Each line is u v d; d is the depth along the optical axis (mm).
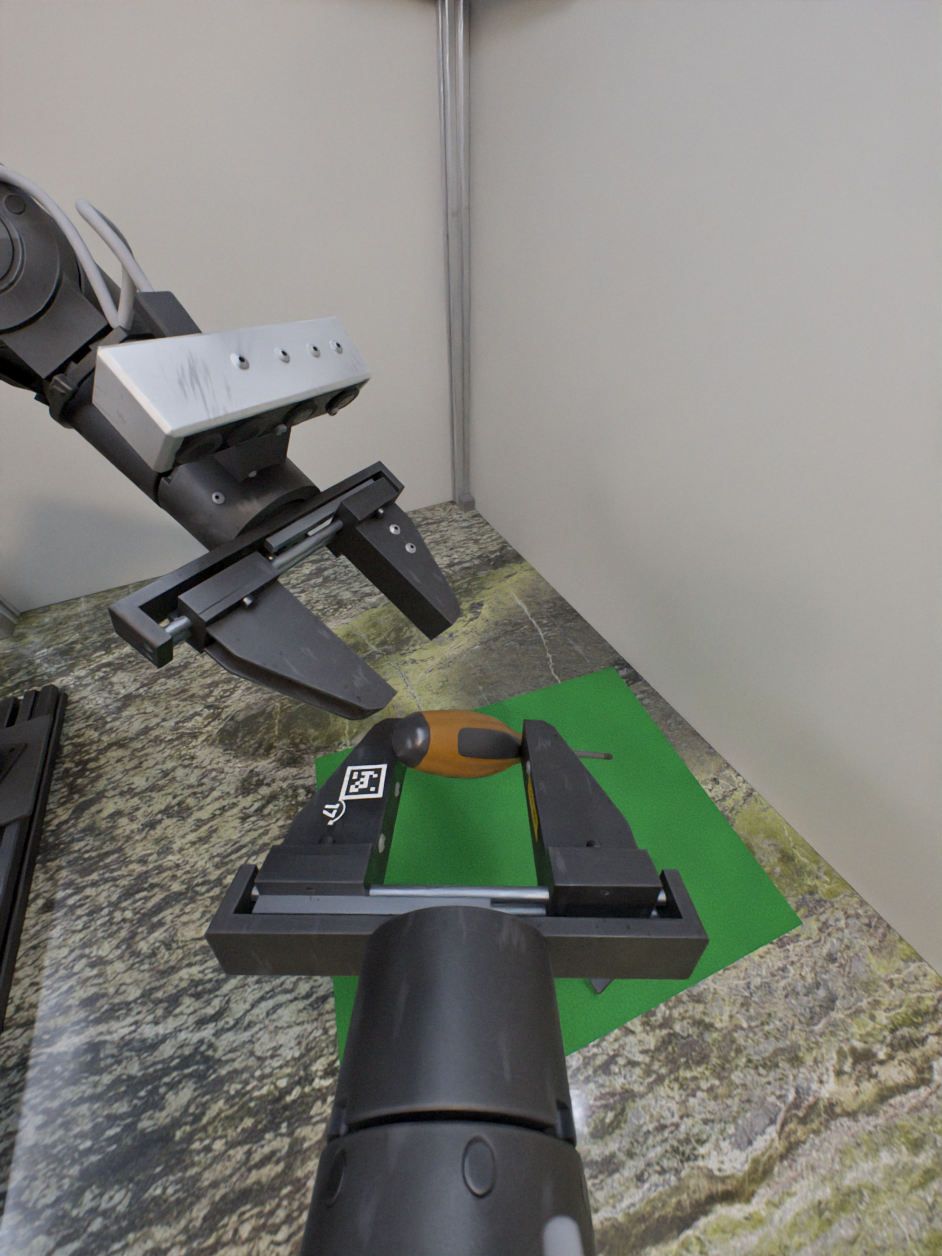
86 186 421
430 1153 72
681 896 127
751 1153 285
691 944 118
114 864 403
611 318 418
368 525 208
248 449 153
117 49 381
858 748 346
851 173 241
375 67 459
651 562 482
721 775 472
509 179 477
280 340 138
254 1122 292
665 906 132
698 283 335
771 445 327
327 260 545
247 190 473
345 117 472
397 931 108
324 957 123
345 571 725
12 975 344
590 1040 319
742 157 283
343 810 153
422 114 500
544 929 118
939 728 293
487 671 573
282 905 124
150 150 425
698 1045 320
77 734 500
